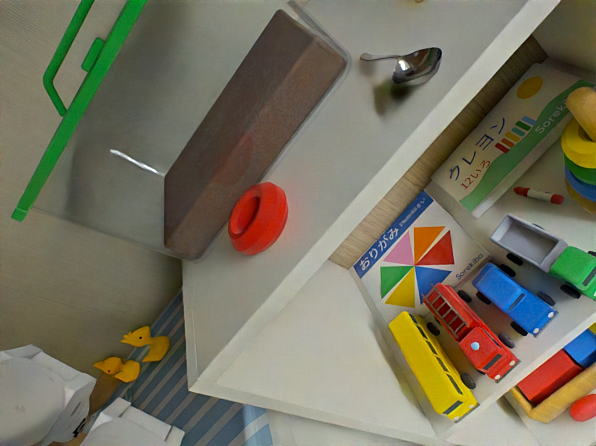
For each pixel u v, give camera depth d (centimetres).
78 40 43.3
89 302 61.8
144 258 60.0
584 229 42.5
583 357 57.1
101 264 58.8
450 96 22.4
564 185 45.9
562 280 40.0
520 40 21.6
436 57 23.7
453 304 45.9
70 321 62.9
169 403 48.8
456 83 22.1
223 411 40.0
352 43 33.0
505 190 50.6
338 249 64.0
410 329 47.9
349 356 46.3
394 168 24.1
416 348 46.3
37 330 62.3
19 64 43.2
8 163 48.3
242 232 28.9
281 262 27.8
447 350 48.4
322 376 40.1
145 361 54.9
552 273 40.9
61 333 63.7
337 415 37.2
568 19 42.6
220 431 39.0
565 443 60.6
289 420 39.3
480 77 22.2
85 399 8.5
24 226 52.9
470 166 54.3
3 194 50.1
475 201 51.5
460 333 43.9
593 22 39.7
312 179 29.1
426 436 44.0
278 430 37.4
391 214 62.8
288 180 31.7
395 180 24.6
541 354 40.8
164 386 51.6
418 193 61.8
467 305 47.1
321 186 27.9
